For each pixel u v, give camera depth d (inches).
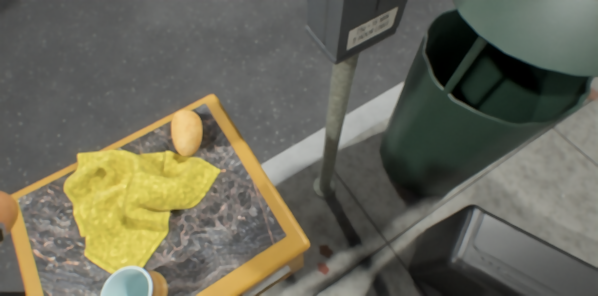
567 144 69.49
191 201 24.77
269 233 24.39
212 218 24.95
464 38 49.83
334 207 64.59
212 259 23.67
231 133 28.15
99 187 25.39
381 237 61.93
